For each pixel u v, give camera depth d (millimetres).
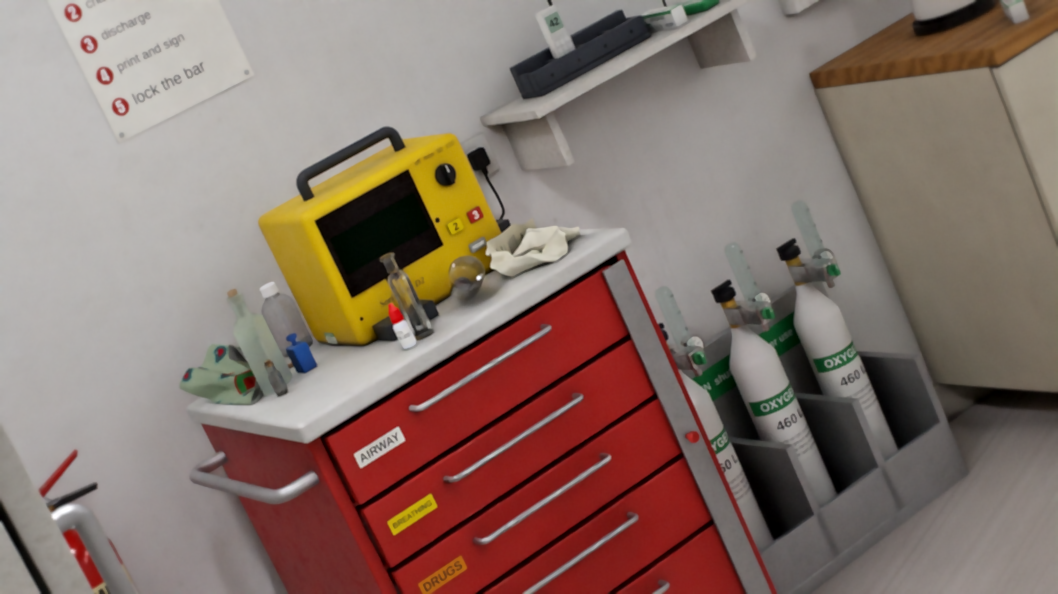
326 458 3131
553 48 3907
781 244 4328
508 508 3278
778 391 4126
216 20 3664
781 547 4011
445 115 3909
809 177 4365
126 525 3590
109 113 3563
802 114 4353
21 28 3485
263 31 3714
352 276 3347
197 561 3659
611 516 3380
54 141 3516
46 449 3515
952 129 4067
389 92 3847
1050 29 3933
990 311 4259
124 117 3577
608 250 3369
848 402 4109
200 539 3661
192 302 3649
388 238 3379
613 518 3382
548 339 3313
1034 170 3936
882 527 4143
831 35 4392
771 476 4115
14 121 3480
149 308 3608
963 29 4111
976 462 4300
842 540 4090
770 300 4123
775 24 4314
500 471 3270
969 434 4453
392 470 3170
